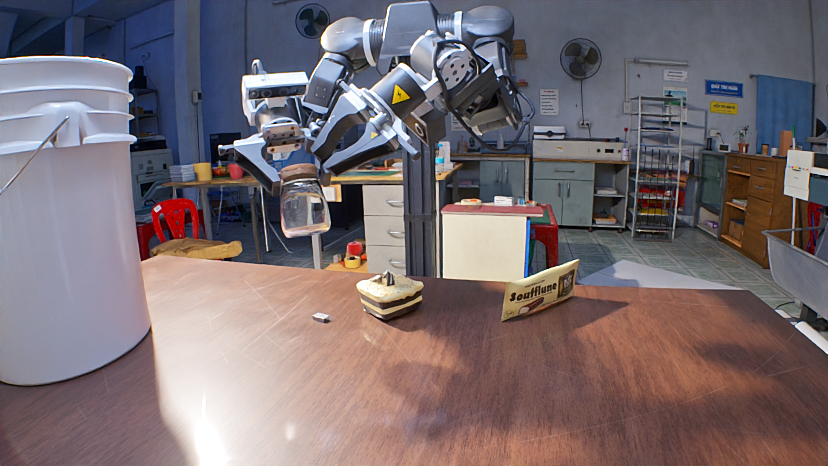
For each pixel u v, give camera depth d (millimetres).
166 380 393
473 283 692
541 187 3963
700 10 3532
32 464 232
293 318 565
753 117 3635
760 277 2446
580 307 574
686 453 269
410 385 404
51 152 326
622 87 4011
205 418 337
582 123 4167
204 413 344
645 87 3938
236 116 5300
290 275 751
